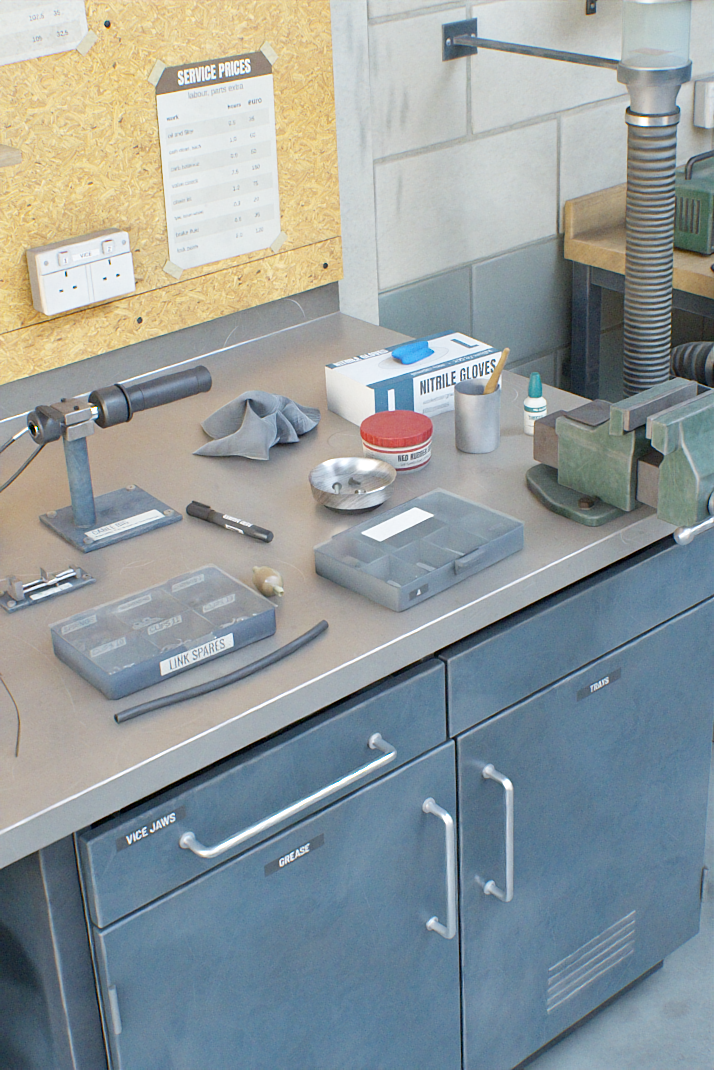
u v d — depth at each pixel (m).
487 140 2.852
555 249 3.061
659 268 2.543
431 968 2.072
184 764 1.620
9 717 1.665
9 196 2.237
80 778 1.564
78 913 1.669
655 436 1.882
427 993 2.083
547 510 2.034
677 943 2.473
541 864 2.160
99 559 1.966
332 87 2.543
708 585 2.209
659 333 2.590
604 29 2.957
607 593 2.061
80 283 2.309
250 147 2.475
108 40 2.260
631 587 2.091
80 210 2.318
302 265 2.619
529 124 2.912
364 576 1.841
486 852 2.069
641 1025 2.483
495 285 2.985
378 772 1.877
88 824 1.563
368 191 2.709
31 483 2.169
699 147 3.244
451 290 2.913
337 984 1.955
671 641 2.193
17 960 1.888
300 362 2.525
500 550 1.913
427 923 2.032
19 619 1.844
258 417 2.193
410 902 1.998
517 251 2.997
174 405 2.391
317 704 1.720
